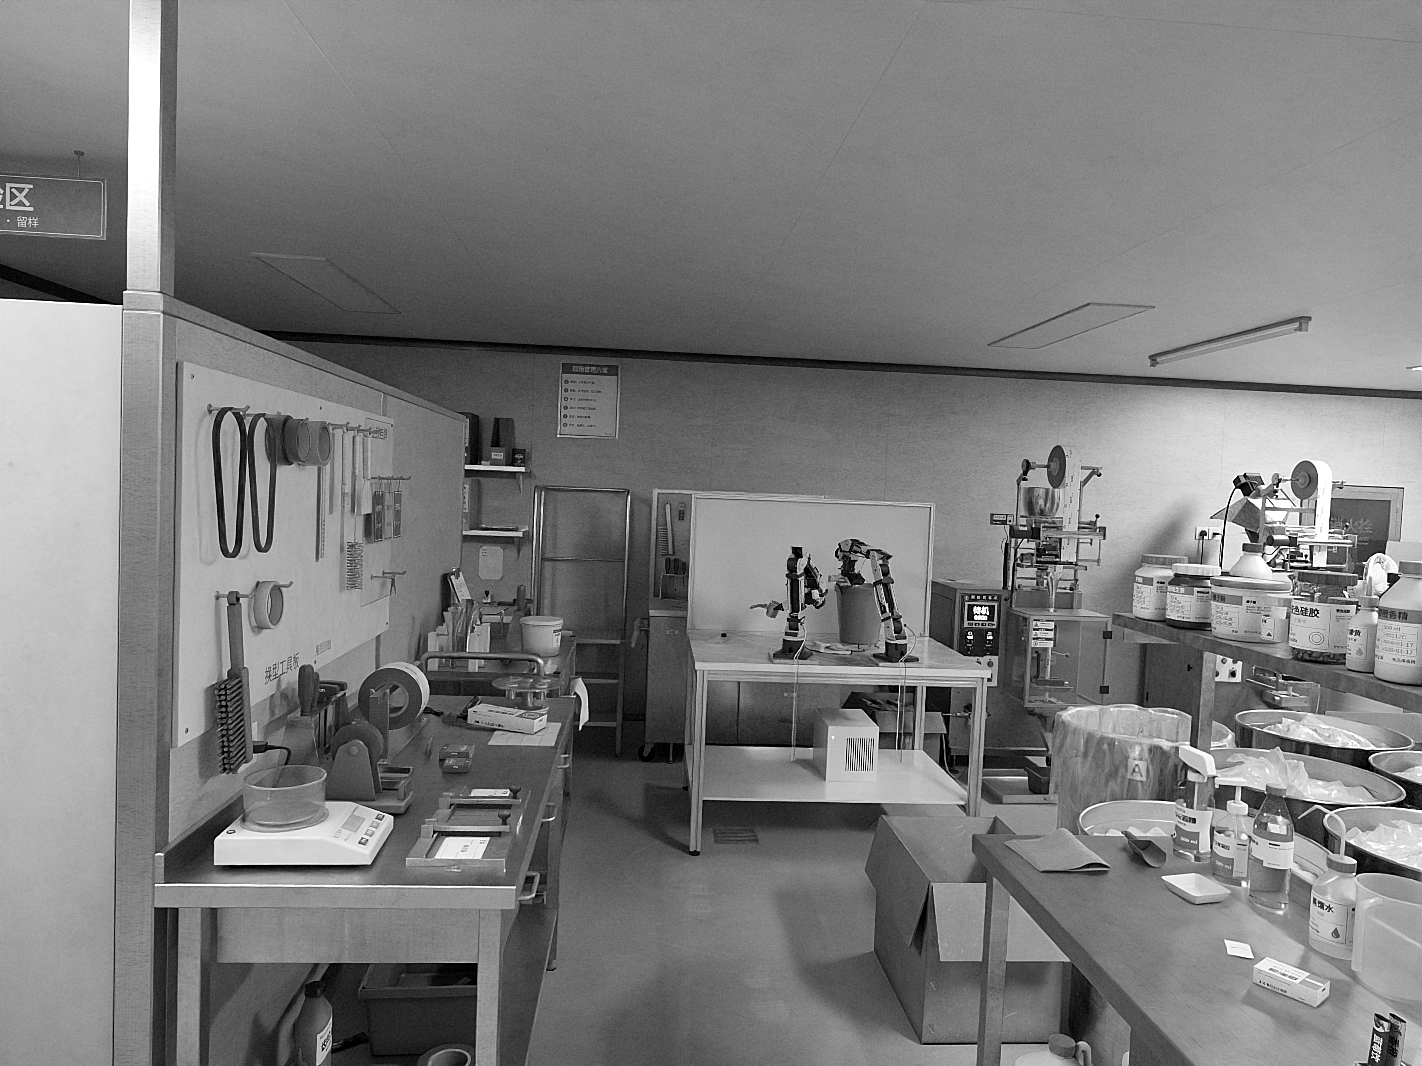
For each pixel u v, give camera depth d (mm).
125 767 1500
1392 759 3665
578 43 1854
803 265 3581
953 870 3143
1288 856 1651
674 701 5128
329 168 2674
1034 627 4876
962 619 5152
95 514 1497
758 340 5397
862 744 4210
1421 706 1196
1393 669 1270
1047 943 2538
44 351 1479
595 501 6035
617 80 2016
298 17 1795
